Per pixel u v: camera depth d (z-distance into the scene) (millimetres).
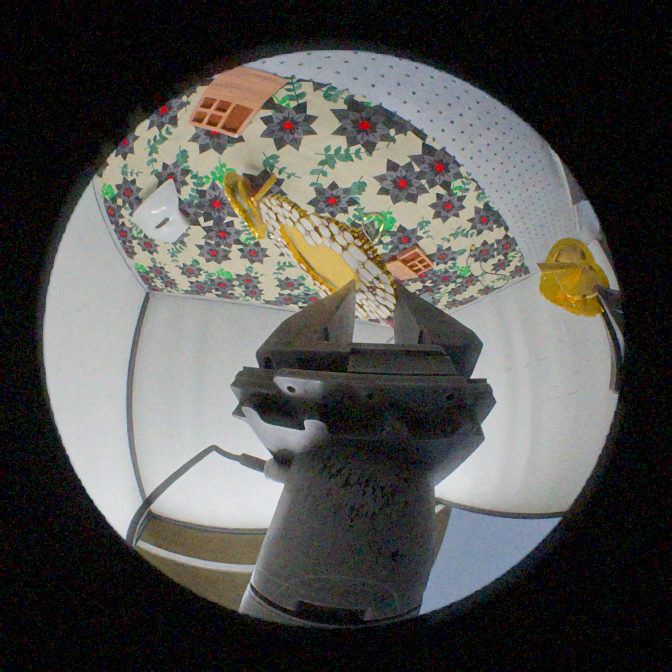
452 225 318
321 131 155
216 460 484
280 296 643
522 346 452
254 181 232
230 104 72
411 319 71
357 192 273
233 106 75
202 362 563
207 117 75
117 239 212
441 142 143
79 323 137
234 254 414
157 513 258
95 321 206
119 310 324
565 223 138
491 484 410
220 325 625
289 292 620
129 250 271
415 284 570
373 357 51
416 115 108
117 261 257
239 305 678
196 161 153
